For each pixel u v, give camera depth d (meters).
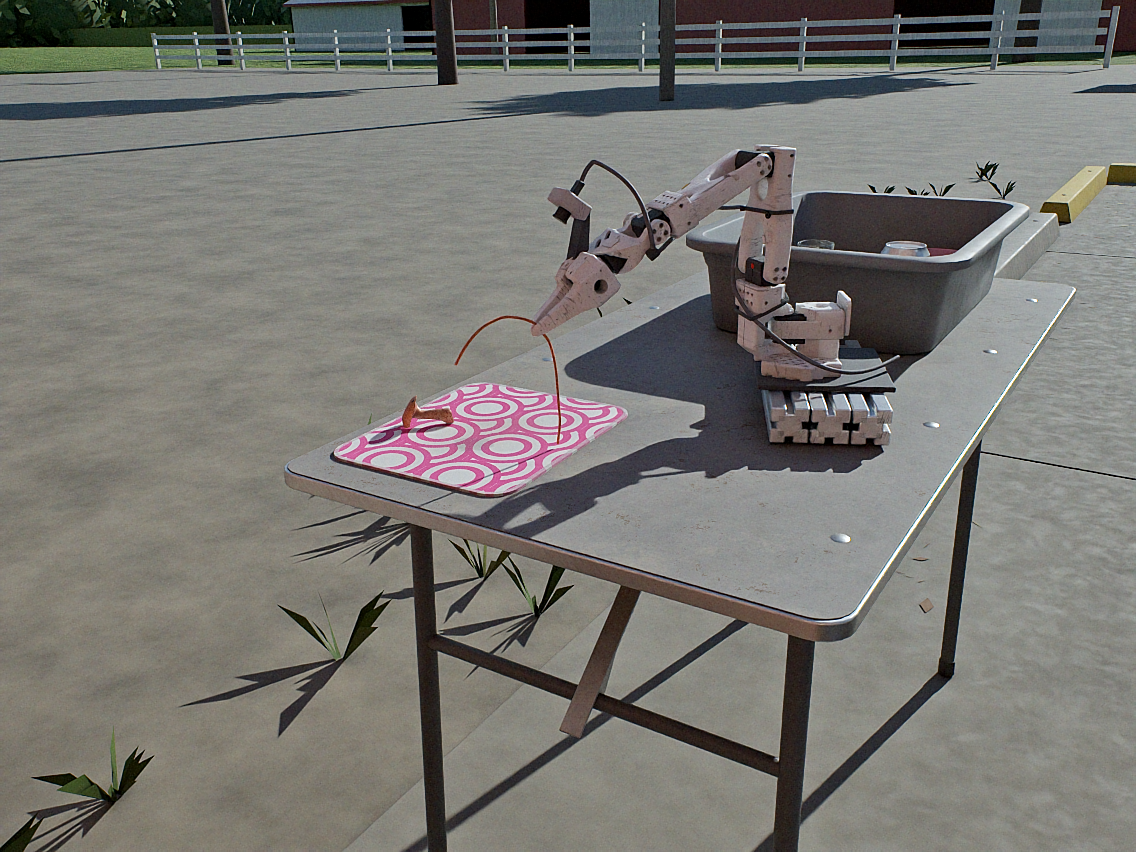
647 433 1.129
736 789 1.658
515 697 1.897
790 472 1.022
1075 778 1.672
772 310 1.118
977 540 2.435
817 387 1.114
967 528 1.807
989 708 1.842
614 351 1.420
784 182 1.074
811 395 1.103
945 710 1.838
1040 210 6.213
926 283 1.312
